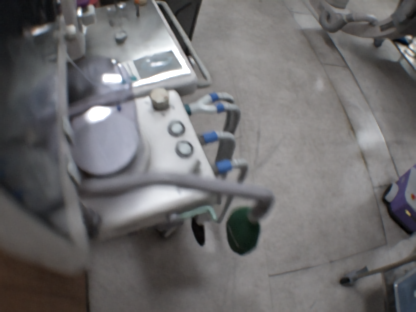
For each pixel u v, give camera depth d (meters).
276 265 1.285
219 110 0.749
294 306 1.166
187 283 1.219
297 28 2.422
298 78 2.007
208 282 1.228
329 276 1.249
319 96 1.926
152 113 0.668
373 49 2.457
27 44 0.181
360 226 1.405
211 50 2.095
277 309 1.160
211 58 2.042
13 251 0.130
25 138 0.154
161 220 0.600
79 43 0.533
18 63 0.157
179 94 0.758
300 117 1.797
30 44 0.190
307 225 1.405
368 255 1.306
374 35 1.708
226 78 1.934
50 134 0.218
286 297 1.194
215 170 0.645
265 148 1.647
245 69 2.003
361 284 1.214
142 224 0.578
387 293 0.828
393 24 1.465
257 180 1.533
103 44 0.786
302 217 1.429
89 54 0.759
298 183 1.537
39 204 0.150
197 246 1.322
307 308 1.158
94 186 0.356
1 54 0.125
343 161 1.637
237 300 1.184
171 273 1.241
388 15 3.235
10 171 0.119
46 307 0.665
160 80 0.715
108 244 1.288
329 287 1.216
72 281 0.948
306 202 1.477
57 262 0.183
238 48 2.136
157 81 0.715
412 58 2.090
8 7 0.134
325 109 1.861
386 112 1.932
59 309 0.756
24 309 0.530
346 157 1.656
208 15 2.392
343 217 1.434
